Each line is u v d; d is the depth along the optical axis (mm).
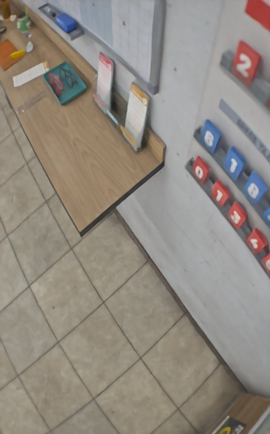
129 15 580
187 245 1073
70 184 836
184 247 1112
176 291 1567
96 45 849
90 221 789
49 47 1142
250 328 916
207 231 866
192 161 684
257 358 985
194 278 1191
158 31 530
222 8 366
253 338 932
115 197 822
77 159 873
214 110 539
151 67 630
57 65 1077
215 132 526
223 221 749
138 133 842
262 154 478
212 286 1053
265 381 1020
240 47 353
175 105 668
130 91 778
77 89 1004
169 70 608
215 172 654
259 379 1077
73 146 894
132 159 877
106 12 652
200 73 524
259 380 1083
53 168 858
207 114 567
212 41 443
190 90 585
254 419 965
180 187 880
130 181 845
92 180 843
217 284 999
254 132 469
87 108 965
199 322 1481
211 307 1183
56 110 962
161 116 756
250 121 464
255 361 1020
